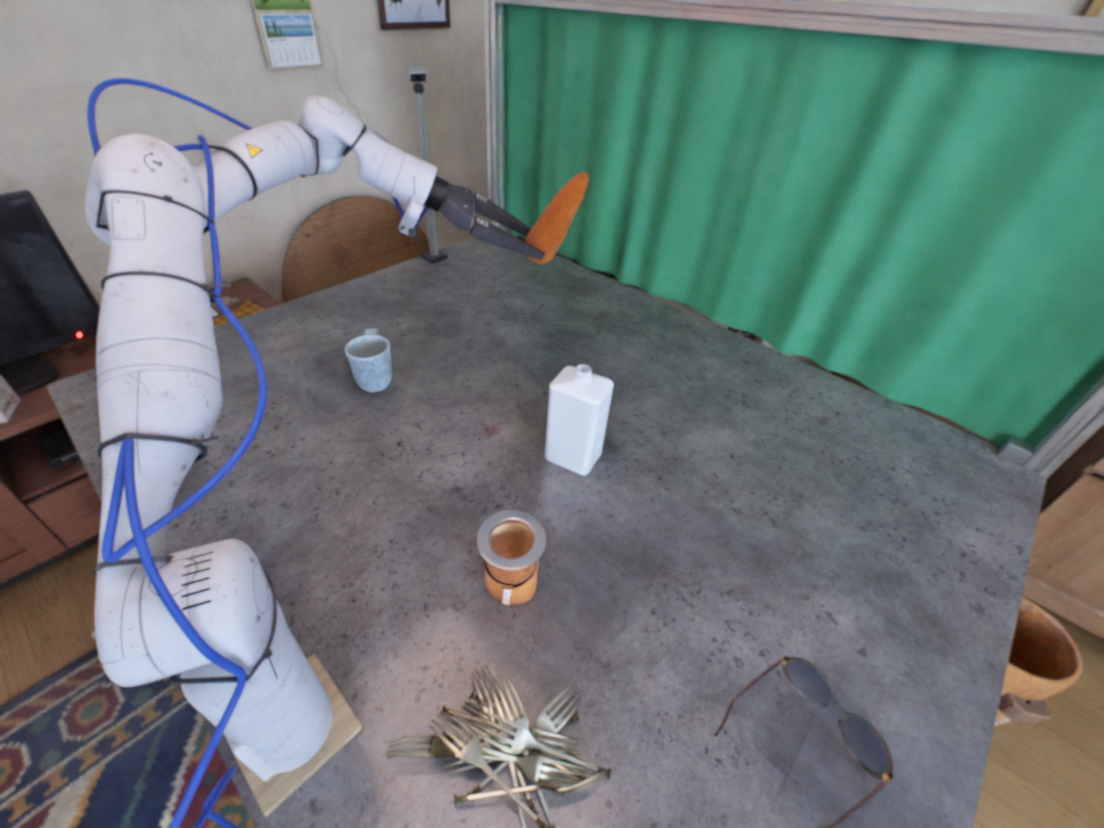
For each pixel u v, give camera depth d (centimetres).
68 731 130.0
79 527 161.8
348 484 88.5
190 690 43.8
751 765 58.6
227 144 62.5
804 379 117.2
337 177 215.4
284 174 67.0
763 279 123.3
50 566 165.5
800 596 75.2
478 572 76.3
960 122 86.1
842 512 87.6
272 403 104.1
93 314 155.7
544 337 127.0
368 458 93.4
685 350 124.8
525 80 146.0
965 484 93.7
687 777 57.5
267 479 88.7
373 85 208.7
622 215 144.1
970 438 103.6
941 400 107.3
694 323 134.9
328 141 74.0
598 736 60.3
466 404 106.1
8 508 145.1
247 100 179.1
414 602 72.3
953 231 94.0
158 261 46.4
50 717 132.2
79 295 151.0
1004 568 80.2
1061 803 126.3
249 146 62.7
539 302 140.7
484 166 271.1
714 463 95.5
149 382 42.0
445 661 66.3
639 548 80.6
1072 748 135.7
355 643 67.6
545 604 72.8
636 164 132.6
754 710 63.1
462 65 234.1
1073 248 84.0
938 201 93.5
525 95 148.4
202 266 50.3
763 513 86.8
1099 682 149.1
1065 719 141.1
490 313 135.1
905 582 77.6
